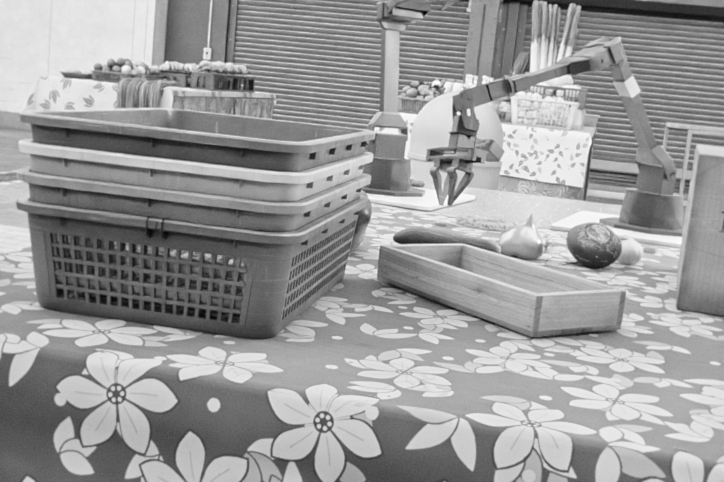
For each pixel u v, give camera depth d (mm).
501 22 12049
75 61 12928
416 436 851
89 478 919
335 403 869
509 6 11949
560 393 953
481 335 1148
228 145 983
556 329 1170
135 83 6629
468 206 2443
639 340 1204
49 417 924
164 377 901
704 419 917
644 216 2196
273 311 1031
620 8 11611
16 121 13219
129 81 6699
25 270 1247
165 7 12870
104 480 916
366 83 12552
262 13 12735
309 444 872
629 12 11730
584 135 5996
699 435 870
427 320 1197
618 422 883
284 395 879
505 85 2052
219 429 890
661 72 11735
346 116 12673
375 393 896
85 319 1046
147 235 1016
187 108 6931
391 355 1027
